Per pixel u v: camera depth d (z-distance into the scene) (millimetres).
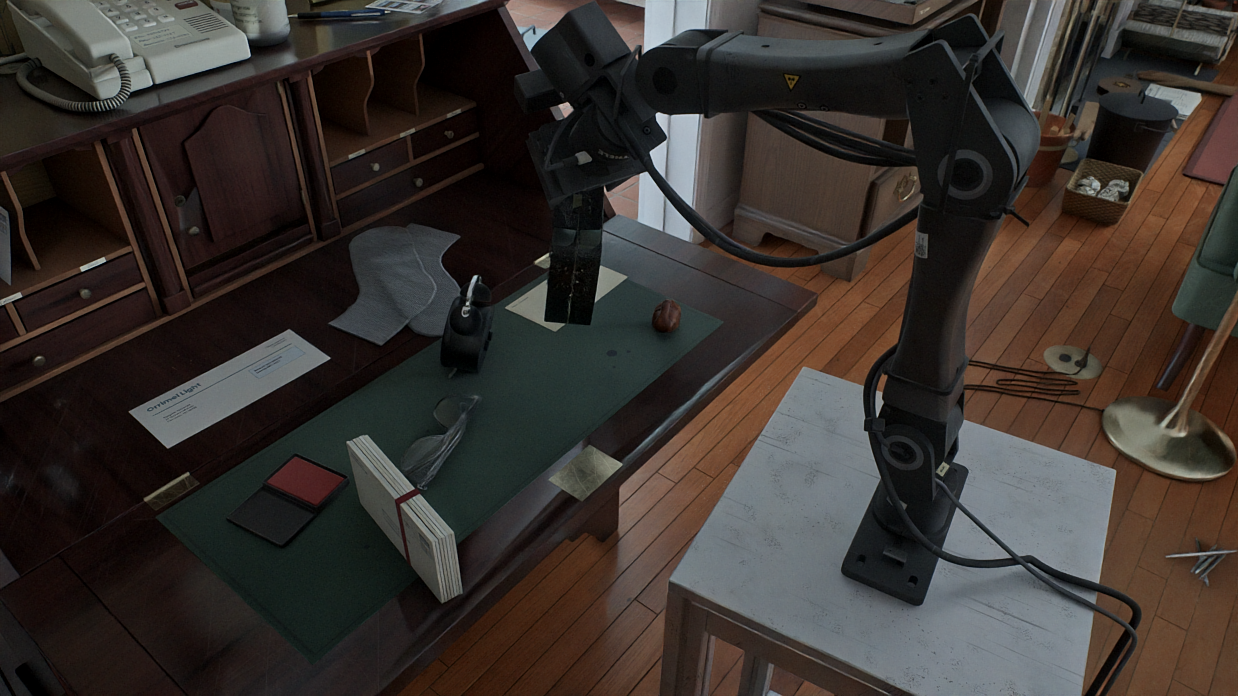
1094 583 789
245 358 1110
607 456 975
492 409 1035
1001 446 940
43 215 1159
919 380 734
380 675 761
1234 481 1986
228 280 1230
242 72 1069
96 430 1005
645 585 1755
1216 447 2029
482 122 1487
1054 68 3503
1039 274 2670
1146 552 1825
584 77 779
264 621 804
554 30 774
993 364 2313
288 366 1098
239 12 1113
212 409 1034
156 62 1015
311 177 1268
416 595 828
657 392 1062
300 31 1191
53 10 994
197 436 998
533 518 903
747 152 2667
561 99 866
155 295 1152
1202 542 1846
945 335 701
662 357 1115
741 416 2156
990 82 642
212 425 1013
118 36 988
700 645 829
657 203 2779
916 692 712
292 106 1203
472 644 1648
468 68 1445
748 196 2742
